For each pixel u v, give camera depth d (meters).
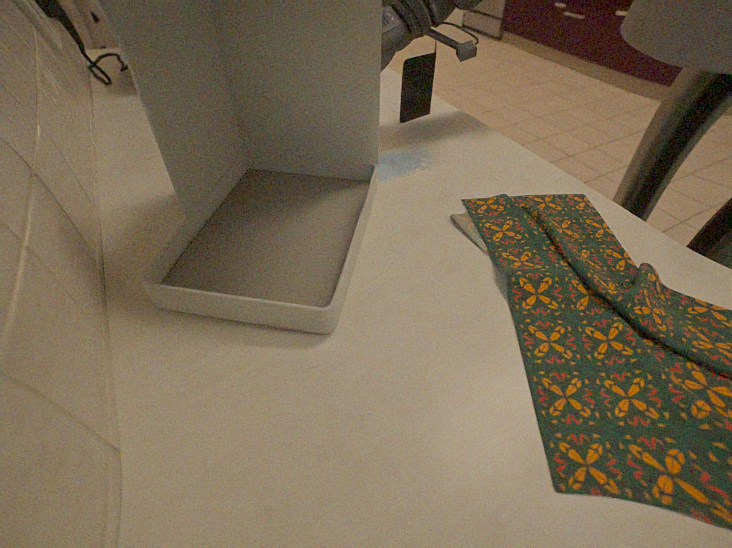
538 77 3.396
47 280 0.276
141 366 0.338
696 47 0.639
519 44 4.021
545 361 0.342
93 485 0.240
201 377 0.332
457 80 3.308
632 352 0.338
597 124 2.735
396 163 0.585
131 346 0.353
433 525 0.254
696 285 0.409
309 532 0.251
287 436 0.297
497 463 0.282
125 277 0.415
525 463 0.282
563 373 0.334
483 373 0.335
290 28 0.414
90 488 0.237
